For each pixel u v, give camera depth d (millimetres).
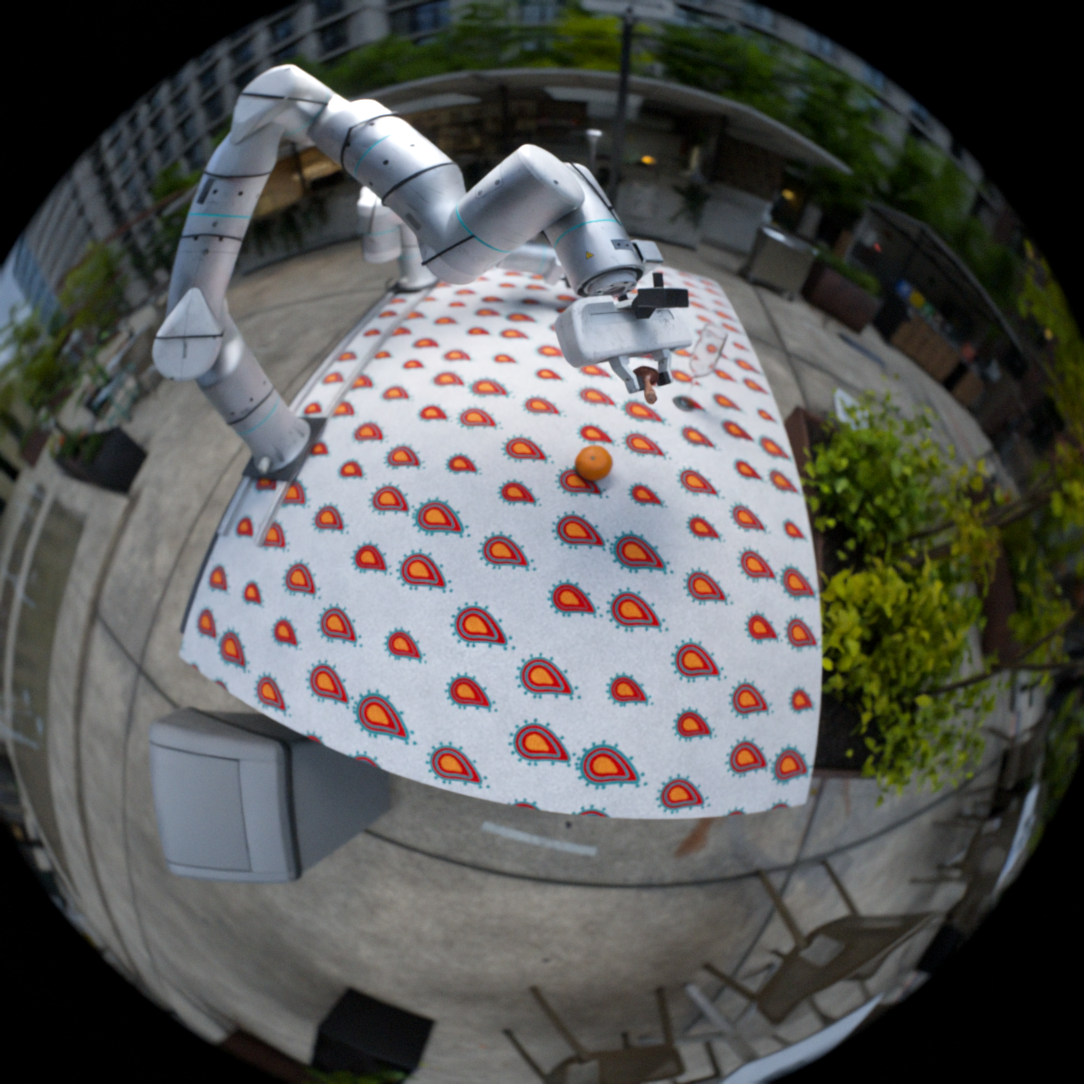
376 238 533
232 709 1044
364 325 882
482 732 452
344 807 661
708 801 392
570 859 872
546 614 526
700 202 2433
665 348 368
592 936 698
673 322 365
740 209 2664
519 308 901
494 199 237
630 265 298
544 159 198
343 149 174
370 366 790
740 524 592
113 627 1118
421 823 926
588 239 288
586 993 522
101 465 1225
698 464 649
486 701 471
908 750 423
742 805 382
